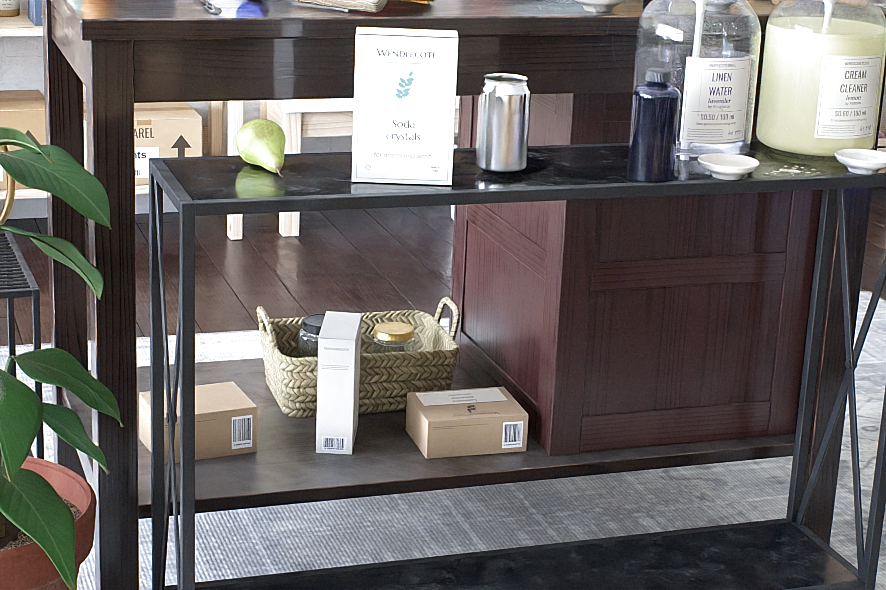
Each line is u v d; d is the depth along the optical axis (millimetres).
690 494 3053
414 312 2967
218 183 2127
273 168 2176
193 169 2190
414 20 2323
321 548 2785
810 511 2793
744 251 2664
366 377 2766
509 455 2654
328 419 2615
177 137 4373
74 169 2068
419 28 2328
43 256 4276
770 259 2678
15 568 2095
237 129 4397
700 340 2687
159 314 2289
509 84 2190
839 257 2666
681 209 2607
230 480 2521
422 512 2933
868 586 2523
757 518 2968
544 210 2631
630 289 2620
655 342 2662
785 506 3020
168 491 2290
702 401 2721
